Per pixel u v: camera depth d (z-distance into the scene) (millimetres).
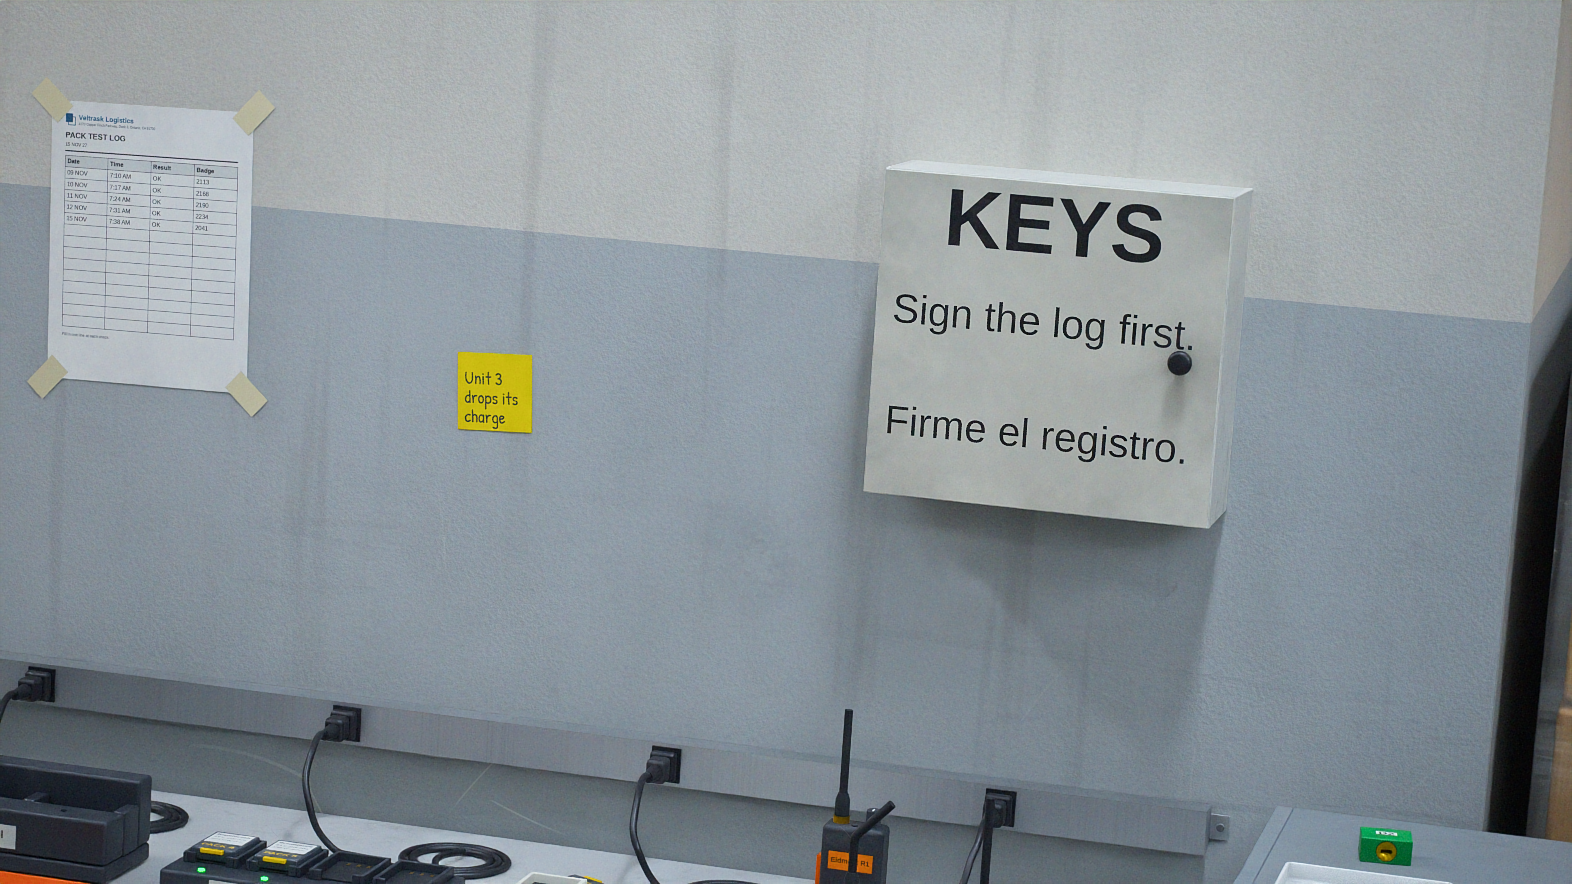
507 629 3615
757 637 3549
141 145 3649
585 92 3522
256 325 3643
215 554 3687
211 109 3625
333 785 3686
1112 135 3395
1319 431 3381
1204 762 3450
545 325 3564
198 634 3703
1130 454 3312
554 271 3554
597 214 3535
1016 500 3345
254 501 3668
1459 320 3334
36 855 3386
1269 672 3423
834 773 3513
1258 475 3401
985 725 3501
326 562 3656
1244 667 3428
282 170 3614
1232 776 3445
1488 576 3358
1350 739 3411
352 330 3617
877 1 3436
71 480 3718
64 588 3736
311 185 3608
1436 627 3377
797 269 3490
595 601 3588
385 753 3667
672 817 3596
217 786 3720
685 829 3594
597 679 3598
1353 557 3388
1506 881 3133
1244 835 3449
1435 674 3382
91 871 3372
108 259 3674
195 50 3621
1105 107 3393
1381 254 3345
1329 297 3362
